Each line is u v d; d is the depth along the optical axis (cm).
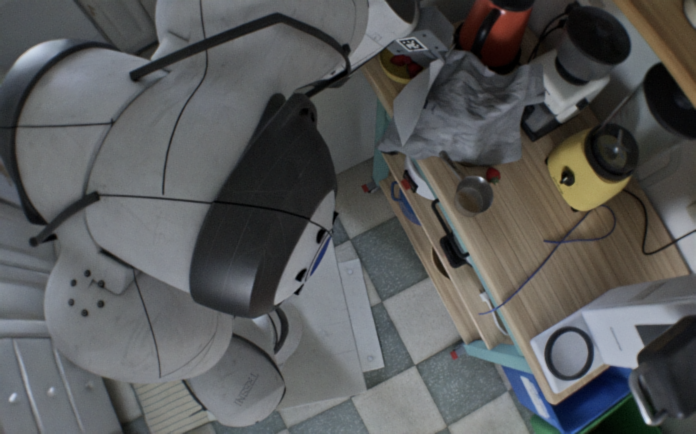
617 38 63.5
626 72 79.2
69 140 16.7
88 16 167.2
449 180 89.6
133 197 16.7
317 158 19.3
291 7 19.7
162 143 16.9
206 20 18.6
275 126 18.3
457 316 152.9
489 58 91.0
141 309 21.3
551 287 82.9
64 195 17.5
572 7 77.6
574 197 82.8
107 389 163.7
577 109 83.4
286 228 17.4
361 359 165.1
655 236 84.9
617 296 71.9
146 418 159.6
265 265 17.2
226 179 16.7
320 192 18.9
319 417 160.3
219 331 32.1
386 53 95.8
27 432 101.6
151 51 209.8
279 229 17.2
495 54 89.4
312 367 78.9
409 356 166.0
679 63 45.0
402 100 90.0
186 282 18.5
